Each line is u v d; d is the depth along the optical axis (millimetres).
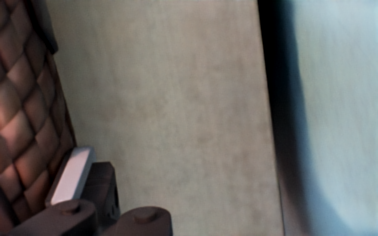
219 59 286
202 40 281
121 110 289
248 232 329
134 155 300
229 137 303
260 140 307
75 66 277
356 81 227
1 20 187
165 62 282
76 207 173
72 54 274
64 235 166
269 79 358
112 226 176
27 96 195
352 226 270
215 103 295
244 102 297
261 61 289
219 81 290
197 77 288
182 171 307
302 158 326
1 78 187
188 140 301
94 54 276
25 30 196
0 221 191
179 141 300
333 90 254
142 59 280
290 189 369
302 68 289
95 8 268
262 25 345
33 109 196
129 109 289
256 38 284
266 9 329
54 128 205
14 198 194
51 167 203
